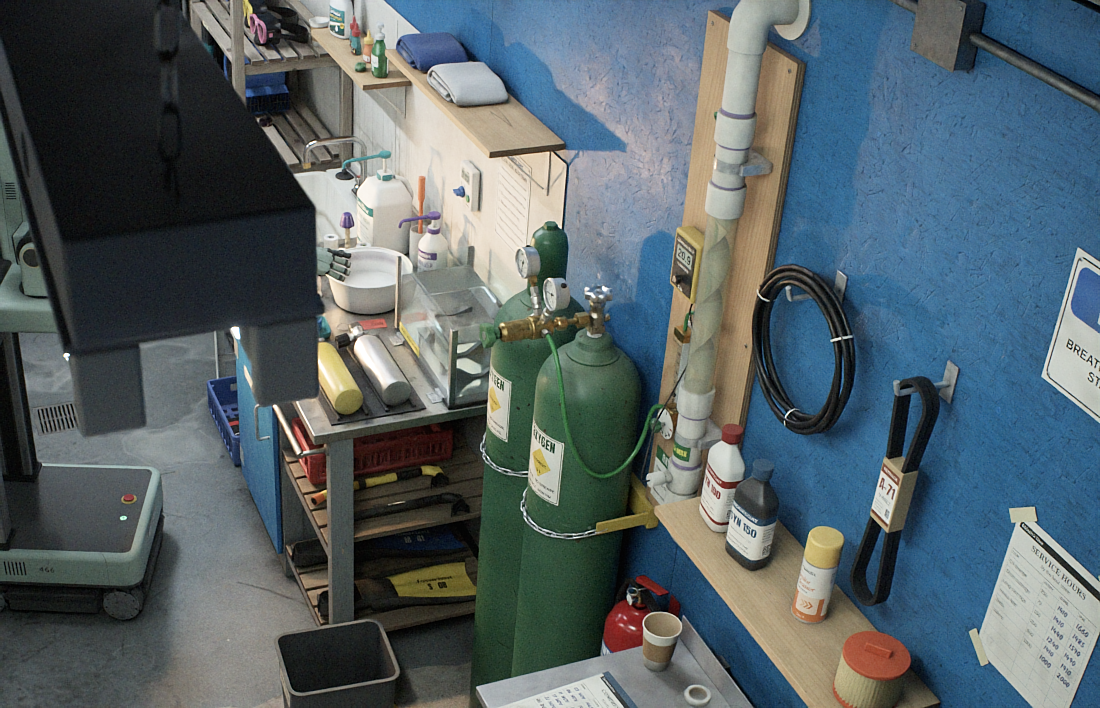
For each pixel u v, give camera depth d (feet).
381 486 13.473
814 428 8.024
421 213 14.131
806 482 8.680
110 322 1.929
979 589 7.221
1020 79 6.282
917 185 7.158
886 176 7.392
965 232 6.865
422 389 12.463
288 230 1.949
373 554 14.304
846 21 7.458
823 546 7.916
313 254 1.984
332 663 12.618
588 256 11.119
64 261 1.861
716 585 8.532
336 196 16.190
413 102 14.374
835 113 7.720
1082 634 6.498
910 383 7.127
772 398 8.505
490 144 11.060
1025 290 6.522
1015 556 6.895
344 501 12.351
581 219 11.120
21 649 13.793
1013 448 6.796
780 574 8.597
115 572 13.782
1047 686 6.794
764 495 8.349
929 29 6.624
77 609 14.084
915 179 7.164
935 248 7.113
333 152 16.799
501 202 12.583
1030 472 6.702
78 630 14.059
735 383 9.181
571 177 11.157
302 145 16.962
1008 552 6.943
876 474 7.956
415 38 12.634
